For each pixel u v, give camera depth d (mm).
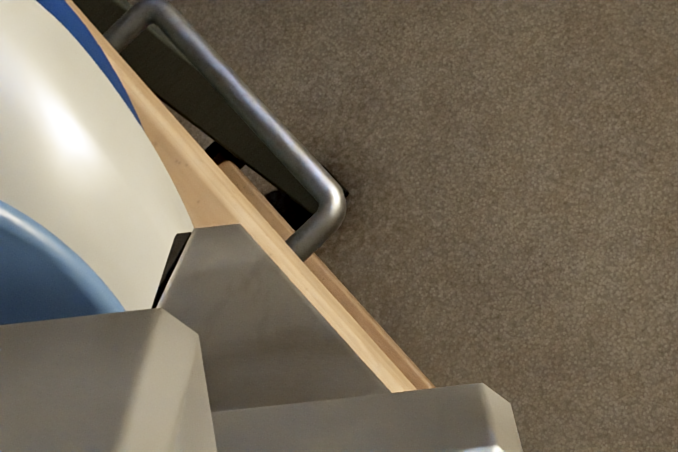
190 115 1166
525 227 1382
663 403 1320
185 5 1515
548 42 1414
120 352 68
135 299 174
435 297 1388
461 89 1425
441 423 90
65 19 193
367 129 1438
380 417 91
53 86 173
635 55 1391
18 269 139
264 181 1452
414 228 1407
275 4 1490
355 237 1418
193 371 71
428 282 1393
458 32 1437
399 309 1394
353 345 471
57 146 170
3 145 168
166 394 66
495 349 1365
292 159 589
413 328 1387
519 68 1415
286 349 117
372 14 1463
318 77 1462
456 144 1414
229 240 156
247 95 601
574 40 1408
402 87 1439
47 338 71
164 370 68
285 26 1482
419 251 1401
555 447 1334
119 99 188
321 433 90
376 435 89
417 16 1451
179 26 614
